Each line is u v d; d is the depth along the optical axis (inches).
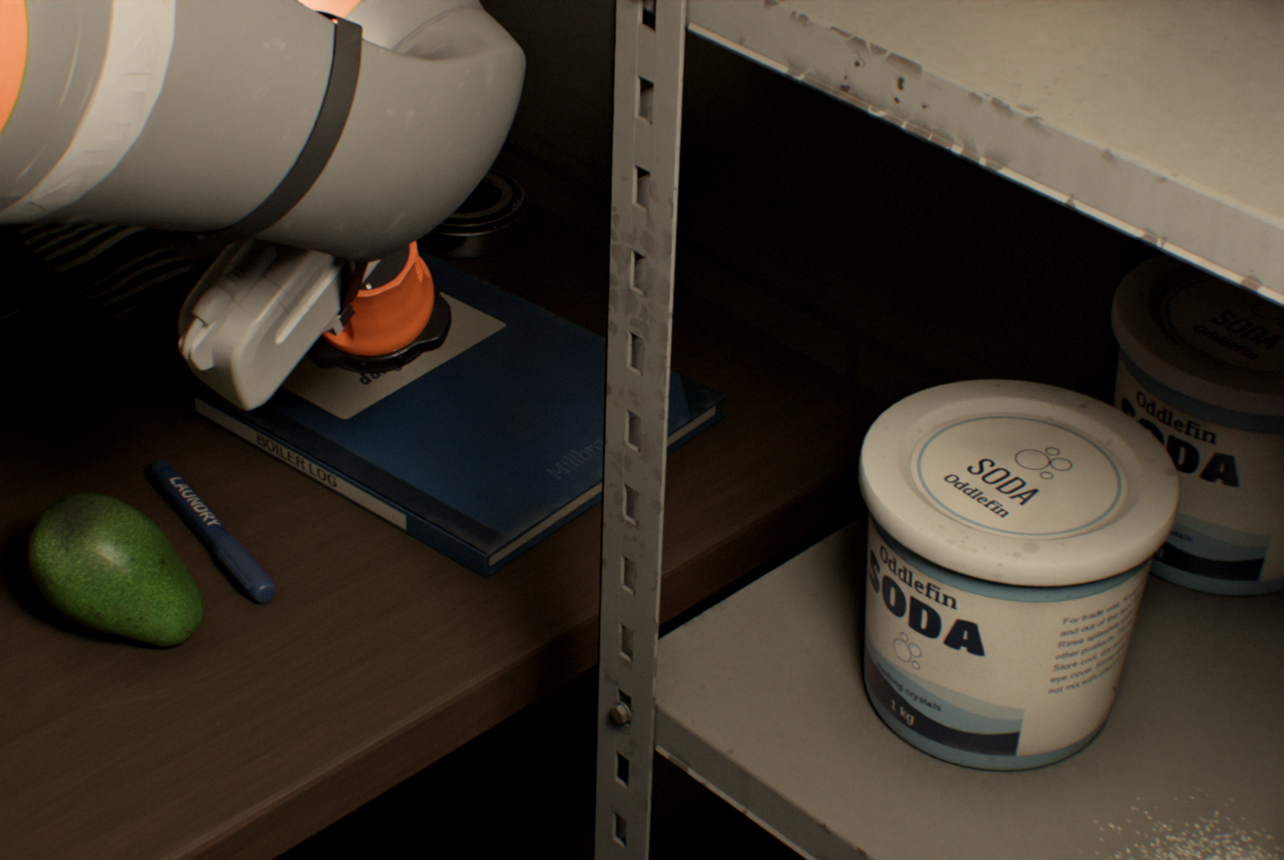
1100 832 39.39
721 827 72.32
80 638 48.80
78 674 47.88
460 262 61.61
